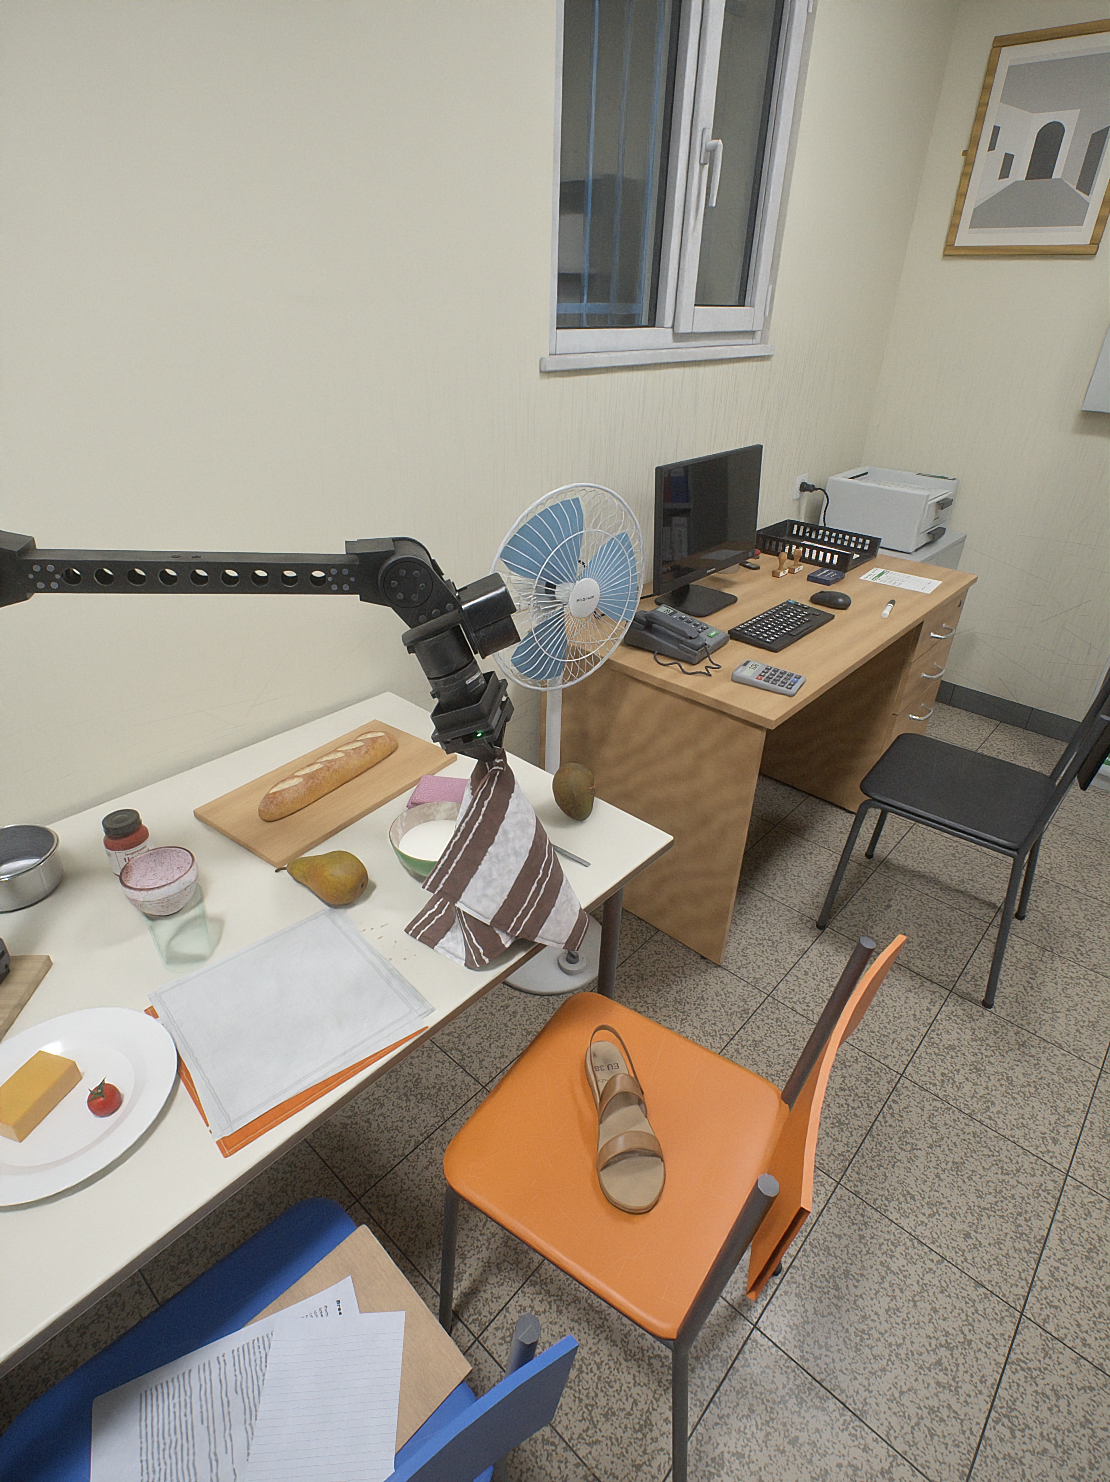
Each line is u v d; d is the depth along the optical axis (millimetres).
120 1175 764
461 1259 1386
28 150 964
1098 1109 1676
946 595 2304
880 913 2194
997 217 2637
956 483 2871
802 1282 1367
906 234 2813
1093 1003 1930
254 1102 831
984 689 3218
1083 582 2852
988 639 3139
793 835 2502
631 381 1967
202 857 1188
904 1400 1224
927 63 2502
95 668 1240
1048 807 1658
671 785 1884
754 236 2199
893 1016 1880
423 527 1634
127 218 1064
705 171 1903
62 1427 814
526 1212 1015
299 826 1239
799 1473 1145
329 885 1062
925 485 2938
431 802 1211
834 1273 1381
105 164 1026
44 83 954
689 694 1723
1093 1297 1358
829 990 1945
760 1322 1312
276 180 1187
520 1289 1346
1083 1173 1551
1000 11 2461
